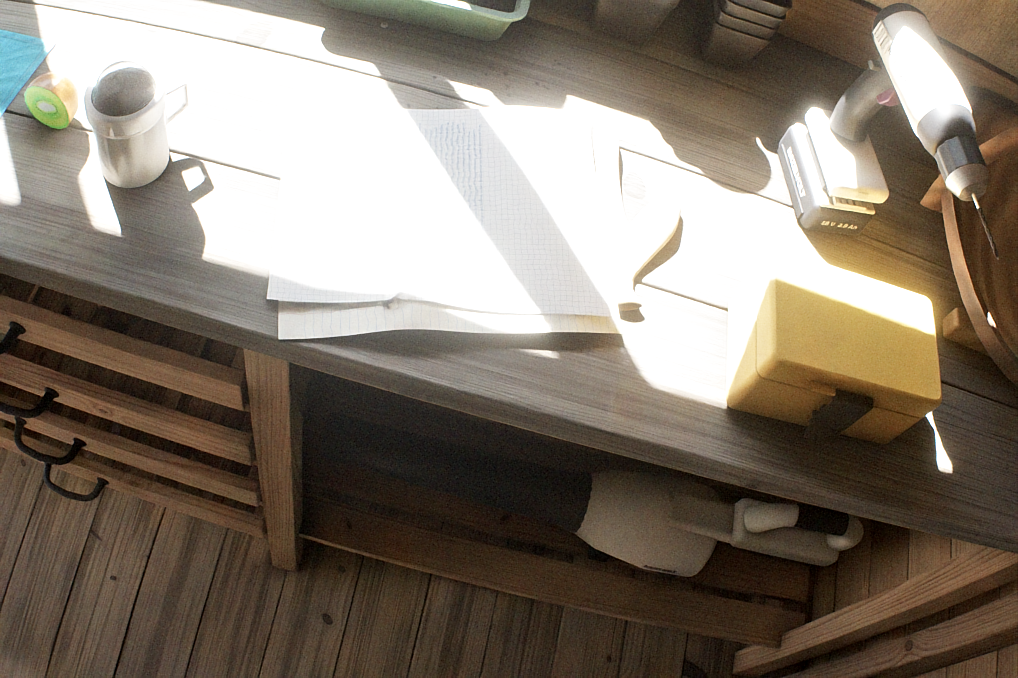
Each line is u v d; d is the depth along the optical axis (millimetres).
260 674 1359
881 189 803
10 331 798
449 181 773
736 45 904
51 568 1341
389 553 1327
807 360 665
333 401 1420
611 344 738
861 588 1440
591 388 714
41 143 699
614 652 1519
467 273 730
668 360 744
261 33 814
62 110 683
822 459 735
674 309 770
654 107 884
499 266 740
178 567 1406
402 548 1336
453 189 770
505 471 1279
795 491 732
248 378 812
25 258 646
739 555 1458
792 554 1266
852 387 675
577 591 1367
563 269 745
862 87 769
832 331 685
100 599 1342
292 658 1385
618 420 706
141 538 1411
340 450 1255
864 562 1460
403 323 685
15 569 1320
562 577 1373
